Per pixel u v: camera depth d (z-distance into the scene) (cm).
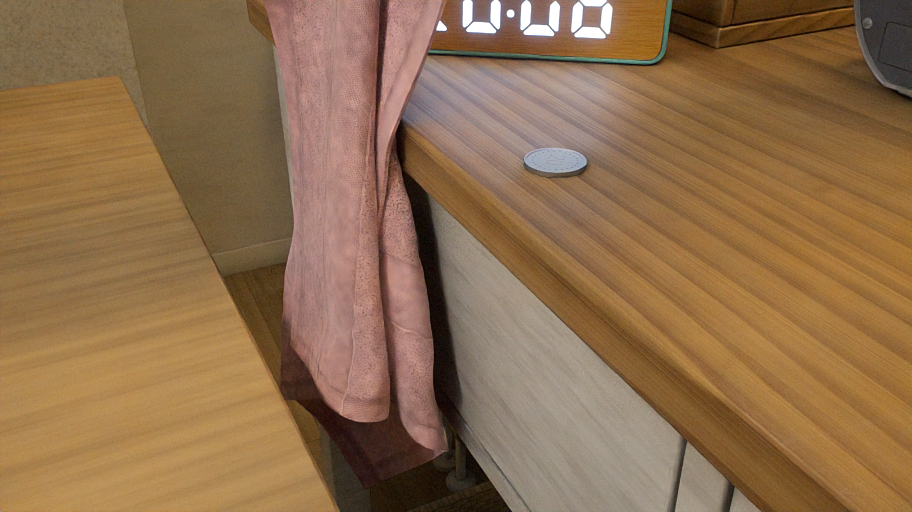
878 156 32.4
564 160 31.7
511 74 41.5
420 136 34.5
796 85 39.8
